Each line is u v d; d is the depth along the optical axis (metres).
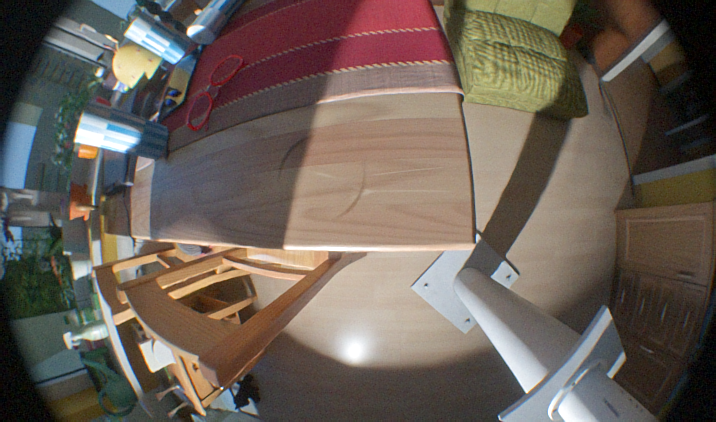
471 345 0.851
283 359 1.051
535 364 0.216
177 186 0.271
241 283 1.108
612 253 0.657
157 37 0.204
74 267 0.231
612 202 0.663
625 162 0.611
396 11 0.202
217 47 0.274
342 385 0.977
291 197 0.223
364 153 0.209
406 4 0.198
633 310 0.387
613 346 0.118
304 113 0.223
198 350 0.156
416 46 0.197
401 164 0.201
